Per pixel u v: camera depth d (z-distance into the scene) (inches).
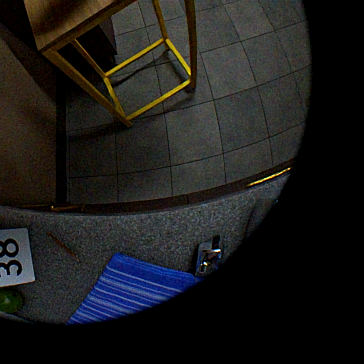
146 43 54.75
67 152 53.29
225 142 34.97
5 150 36.10
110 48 51.34
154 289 7.43
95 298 8.61
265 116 31.32
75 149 52.60
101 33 46.53
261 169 27.49
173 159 39.84
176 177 37.76
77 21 20.90
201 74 43.85
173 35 51.48
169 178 38.48
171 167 39.31
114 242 10.86
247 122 33.58
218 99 39.46
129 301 7.65
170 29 52.57
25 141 41.39
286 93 29.43
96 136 51.38
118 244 10.67
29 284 11.43
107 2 20.01
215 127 37.55
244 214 7.40
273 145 27.73
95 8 20.45
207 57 44.42
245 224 7.01
